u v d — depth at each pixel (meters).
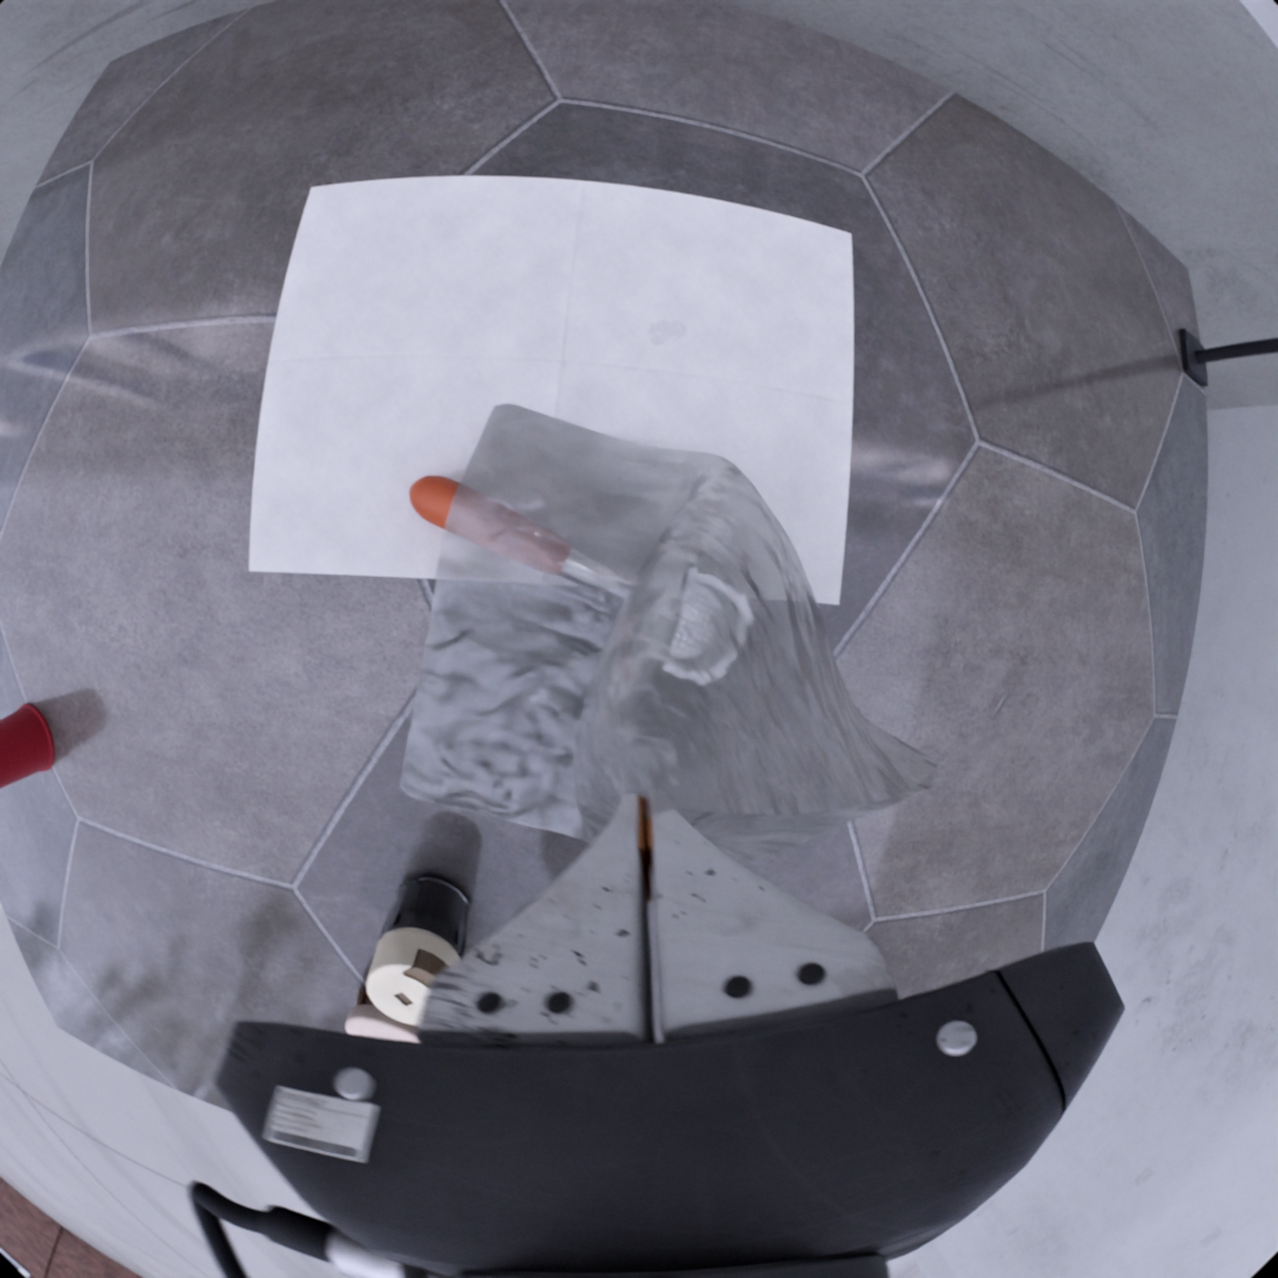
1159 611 0.476
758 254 0.362
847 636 0.414
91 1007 0.361
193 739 0.352
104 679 0.332
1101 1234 0.612
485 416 0.354
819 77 0.339
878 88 0.346
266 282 0.312
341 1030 0.406
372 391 0.340
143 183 0.263
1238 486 1.011
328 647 0.361
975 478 0.413
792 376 0.379
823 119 0.348
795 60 0.333
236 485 0.333
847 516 0.401
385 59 0.285
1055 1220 0.853
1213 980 0.830
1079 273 0.403
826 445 0.390
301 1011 0.398
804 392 0.382
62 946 0.347
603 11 0.302
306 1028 0.069
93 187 0.247
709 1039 0.067
